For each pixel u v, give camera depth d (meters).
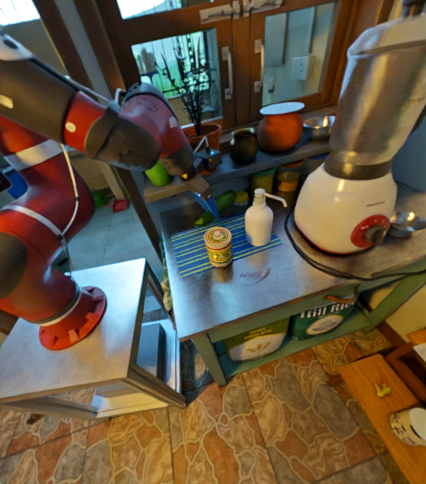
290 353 0.925
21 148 0.393
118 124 0.269
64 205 0.439
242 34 0.623
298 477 0.729
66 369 0.506
